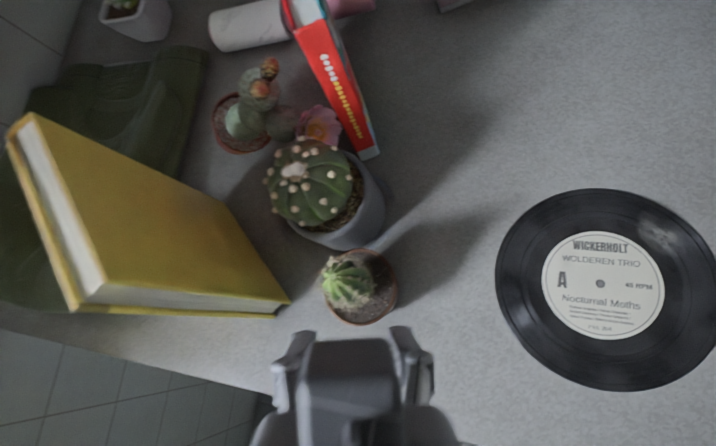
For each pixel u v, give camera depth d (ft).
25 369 2.176
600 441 1.067
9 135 0.957
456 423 1.185
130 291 0.836
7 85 2.022
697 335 1.055
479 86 1.430
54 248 0.811
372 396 0.279
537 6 1.436
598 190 1.218
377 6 1.662
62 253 0.818
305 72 1.695
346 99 1.134
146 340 1.608
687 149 1.174
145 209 1.062
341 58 0.989
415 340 0.614
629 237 1.161
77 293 0.775
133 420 2.877
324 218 1.104
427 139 1.442
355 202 1.198
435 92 1.479
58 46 2.245
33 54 2.127
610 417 1.073
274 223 1.556
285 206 1.087
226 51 1.808
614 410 1.074
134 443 2.897
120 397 2.762
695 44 1.239
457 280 1.286
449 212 1.350
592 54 1.331
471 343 1.227
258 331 1.462
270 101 1.223
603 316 1.131
